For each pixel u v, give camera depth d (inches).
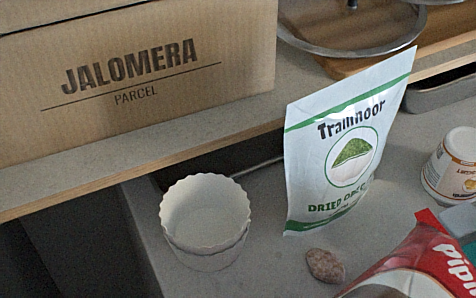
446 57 26.39
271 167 26.51
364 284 17.04
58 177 21.68
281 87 25.09
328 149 20.31
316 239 23.74
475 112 28.87
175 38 20.71
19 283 31.79
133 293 53.65
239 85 23.82
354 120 20.21
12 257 32.38
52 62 19.36
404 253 18.19
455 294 16.62
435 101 28.11
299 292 22.08
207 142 22.87
